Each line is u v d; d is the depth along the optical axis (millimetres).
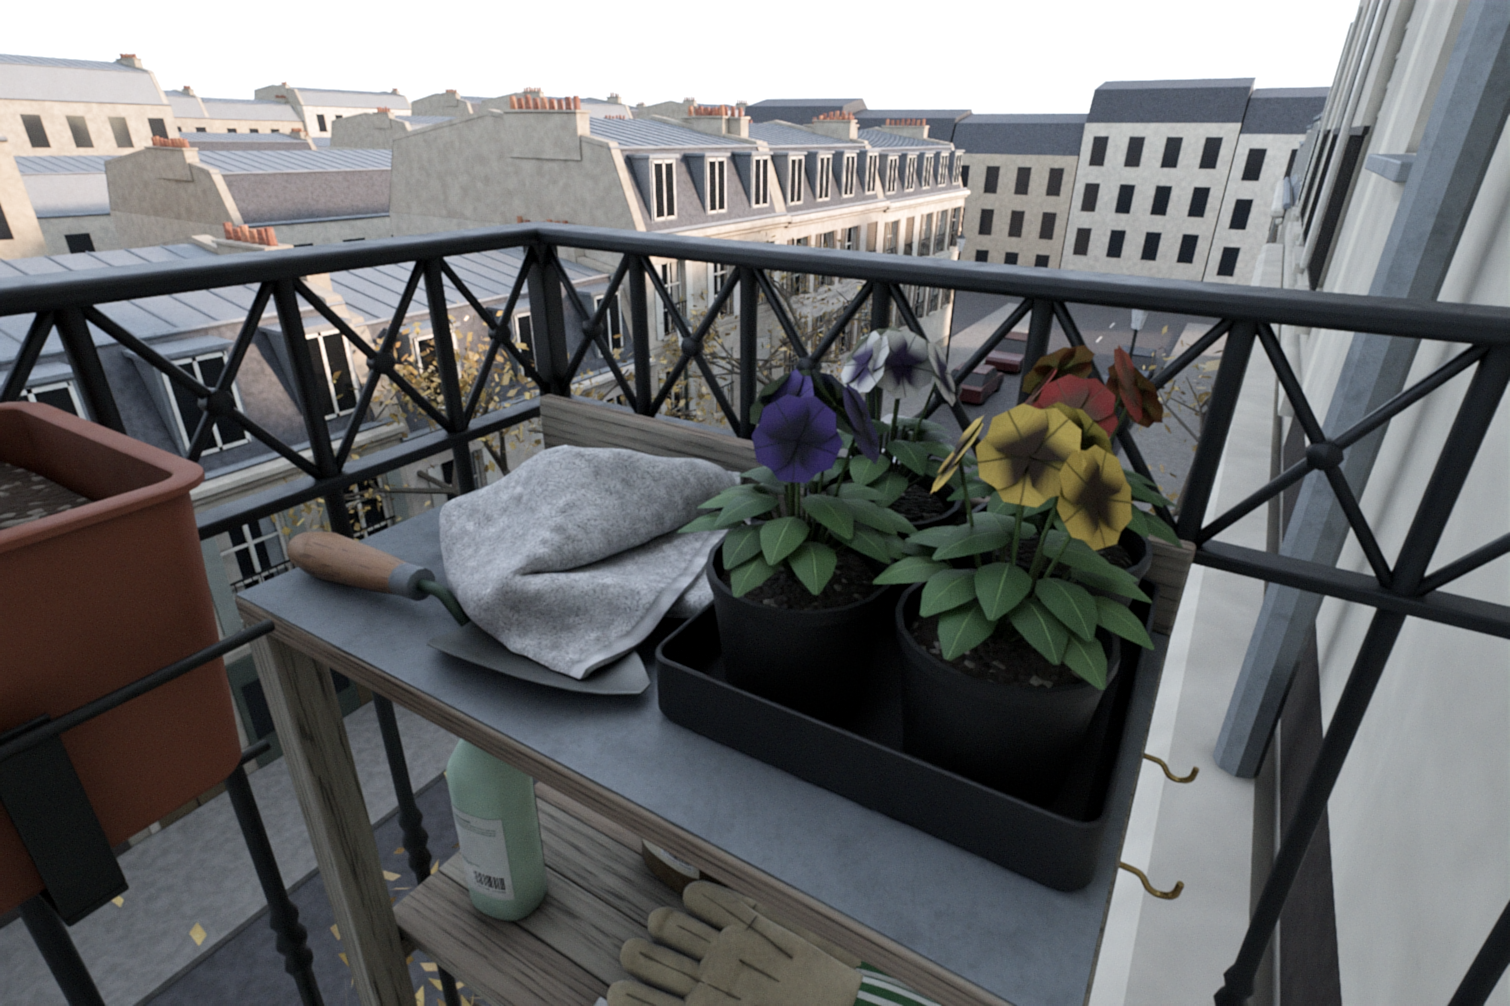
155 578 311
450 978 806
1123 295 447
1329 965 1178
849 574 393
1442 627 1080
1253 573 473
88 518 281
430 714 426
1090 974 289
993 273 482
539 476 490
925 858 331
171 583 317
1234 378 447
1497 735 840
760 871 326
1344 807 1304
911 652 330
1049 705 305
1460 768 907
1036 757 325
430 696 423
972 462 452
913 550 357
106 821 323
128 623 308
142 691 302
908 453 427
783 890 320
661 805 355
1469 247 1477
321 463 562
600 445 677
